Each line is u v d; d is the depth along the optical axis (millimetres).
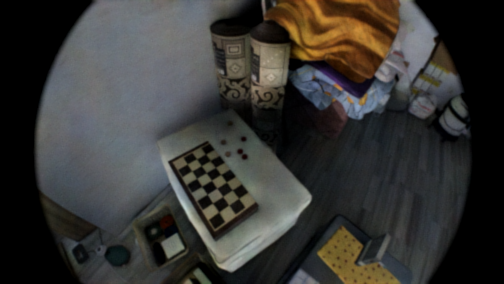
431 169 1597
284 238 1248
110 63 674
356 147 1725
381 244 765
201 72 1124
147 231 1212
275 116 1231
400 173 1567
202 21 939
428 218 1322
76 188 774
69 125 642
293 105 1720
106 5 546
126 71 747
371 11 784
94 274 1043
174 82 994
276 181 866
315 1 878
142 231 1196
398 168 1598
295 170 1562
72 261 1063
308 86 1423
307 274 867
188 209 781
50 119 565
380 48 836
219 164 836
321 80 1310
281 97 1127
